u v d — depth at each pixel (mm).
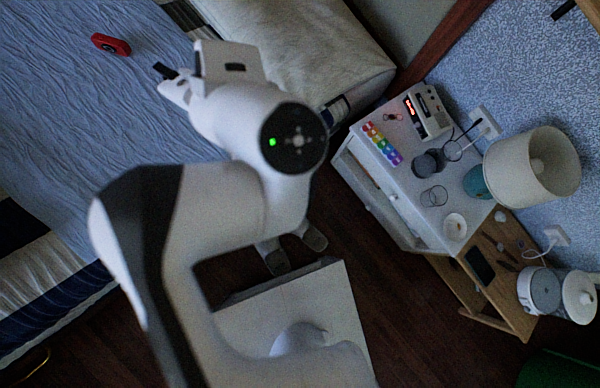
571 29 723
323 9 938
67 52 707
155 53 791
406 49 1108
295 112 271
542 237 1271
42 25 701
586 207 1011
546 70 826
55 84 680
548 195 770
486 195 1027
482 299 1481
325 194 1426
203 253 263
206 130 314
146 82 762
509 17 811
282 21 846
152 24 808
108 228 220
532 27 783
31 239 596
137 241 220
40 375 886
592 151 872
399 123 1074
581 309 989
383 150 984
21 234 592
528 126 979
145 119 738
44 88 670
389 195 1131
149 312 217
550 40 771
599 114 796
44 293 583
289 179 279
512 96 954
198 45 318
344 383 261
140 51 777
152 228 226
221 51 332
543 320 1795
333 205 1427
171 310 221
